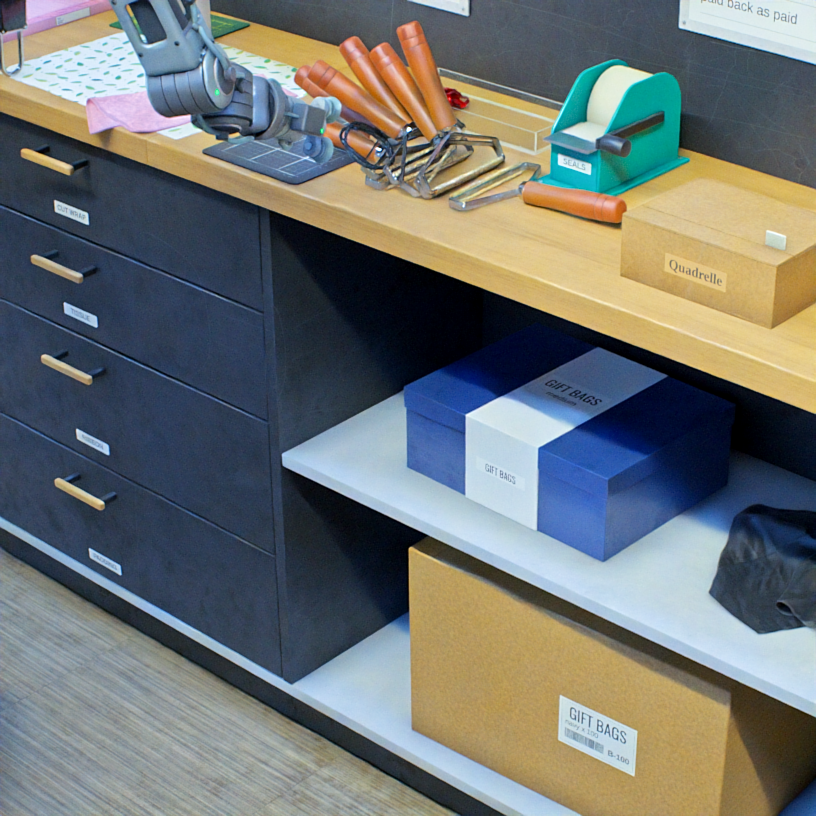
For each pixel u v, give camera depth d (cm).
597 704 247.6
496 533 247.0
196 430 273.3
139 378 277.7
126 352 277.4
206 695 298.6
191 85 205.3
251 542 275.6
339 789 280.0
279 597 275.4
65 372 282.4
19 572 326.6
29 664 304.1
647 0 247.3
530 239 226.3
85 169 267.6
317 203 236.0
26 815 272.8
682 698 237.8
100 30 293.1
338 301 261.9
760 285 205.7
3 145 278.6
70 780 279.9
